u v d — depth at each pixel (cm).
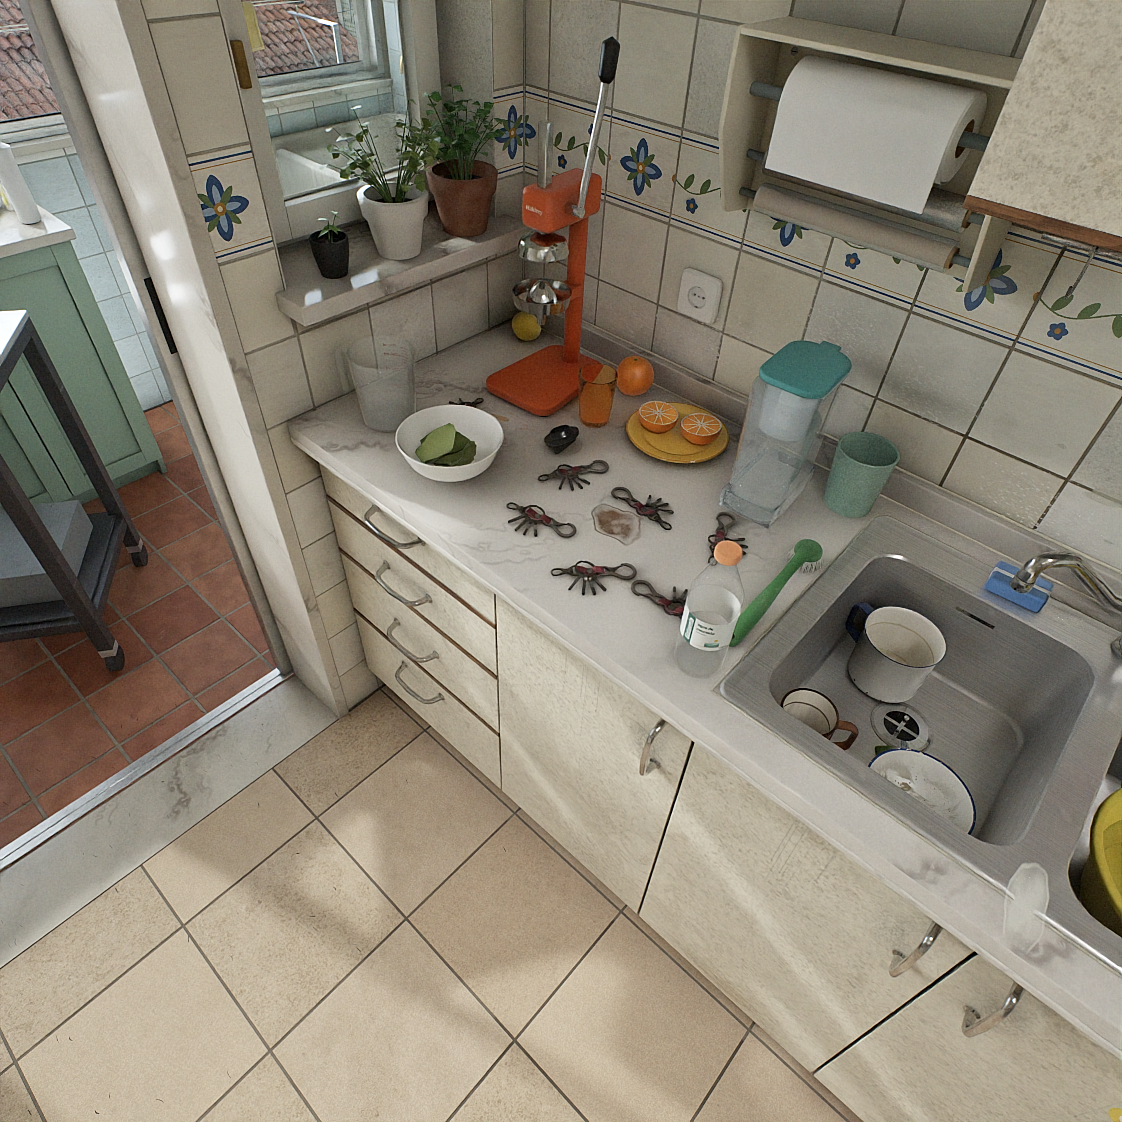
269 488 138.2
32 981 147.9
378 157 126.9
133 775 179.7
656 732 102.7
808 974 114.2
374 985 150.0
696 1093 139.5
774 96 99.9
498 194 144.5
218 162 103.5
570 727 127.1
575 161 136.8
